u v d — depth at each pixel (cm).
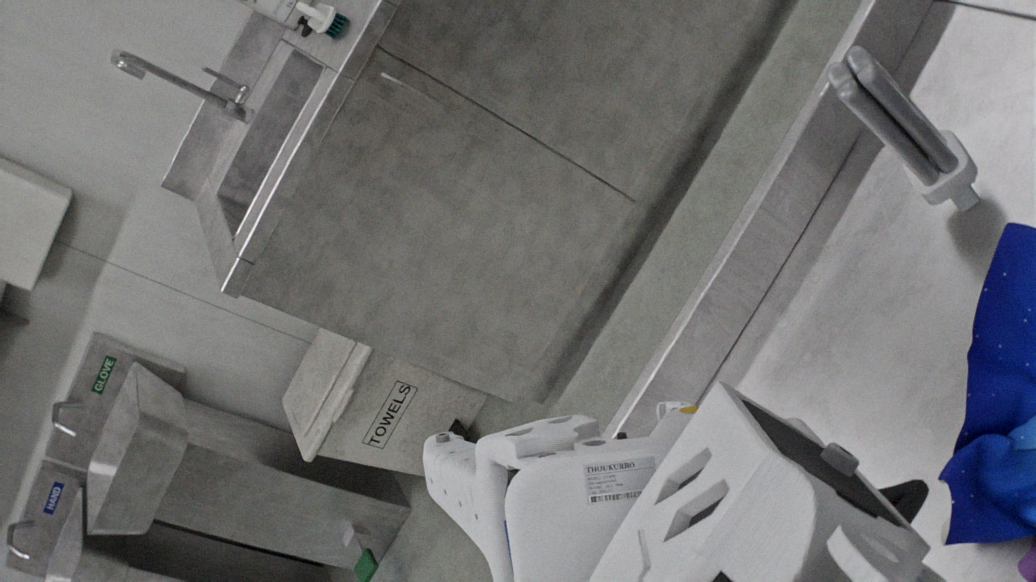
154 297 218.7
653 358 54.4
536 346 198.4
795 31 190.8
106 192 202.6
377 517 239.9
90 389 215.2
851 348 48.4
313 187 161.7
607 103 180.7
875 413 45.5
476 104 170.8
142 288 216.3
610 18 172.8
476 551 213.8
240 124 201.5
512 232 183.8
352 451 221.4
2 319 196.8
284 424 250.2
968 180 42.0
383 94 160.0
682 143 201.3
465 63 164.2
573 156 182.5
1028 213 41.7
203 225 192.0
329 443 216.9
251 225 158.2
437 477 21.1
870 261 49.5
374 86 158.7
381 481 250.4
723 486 11.5
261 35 201.9
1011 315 38.8
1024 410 37.3
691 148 203.0
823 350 50.0
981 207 44.3
